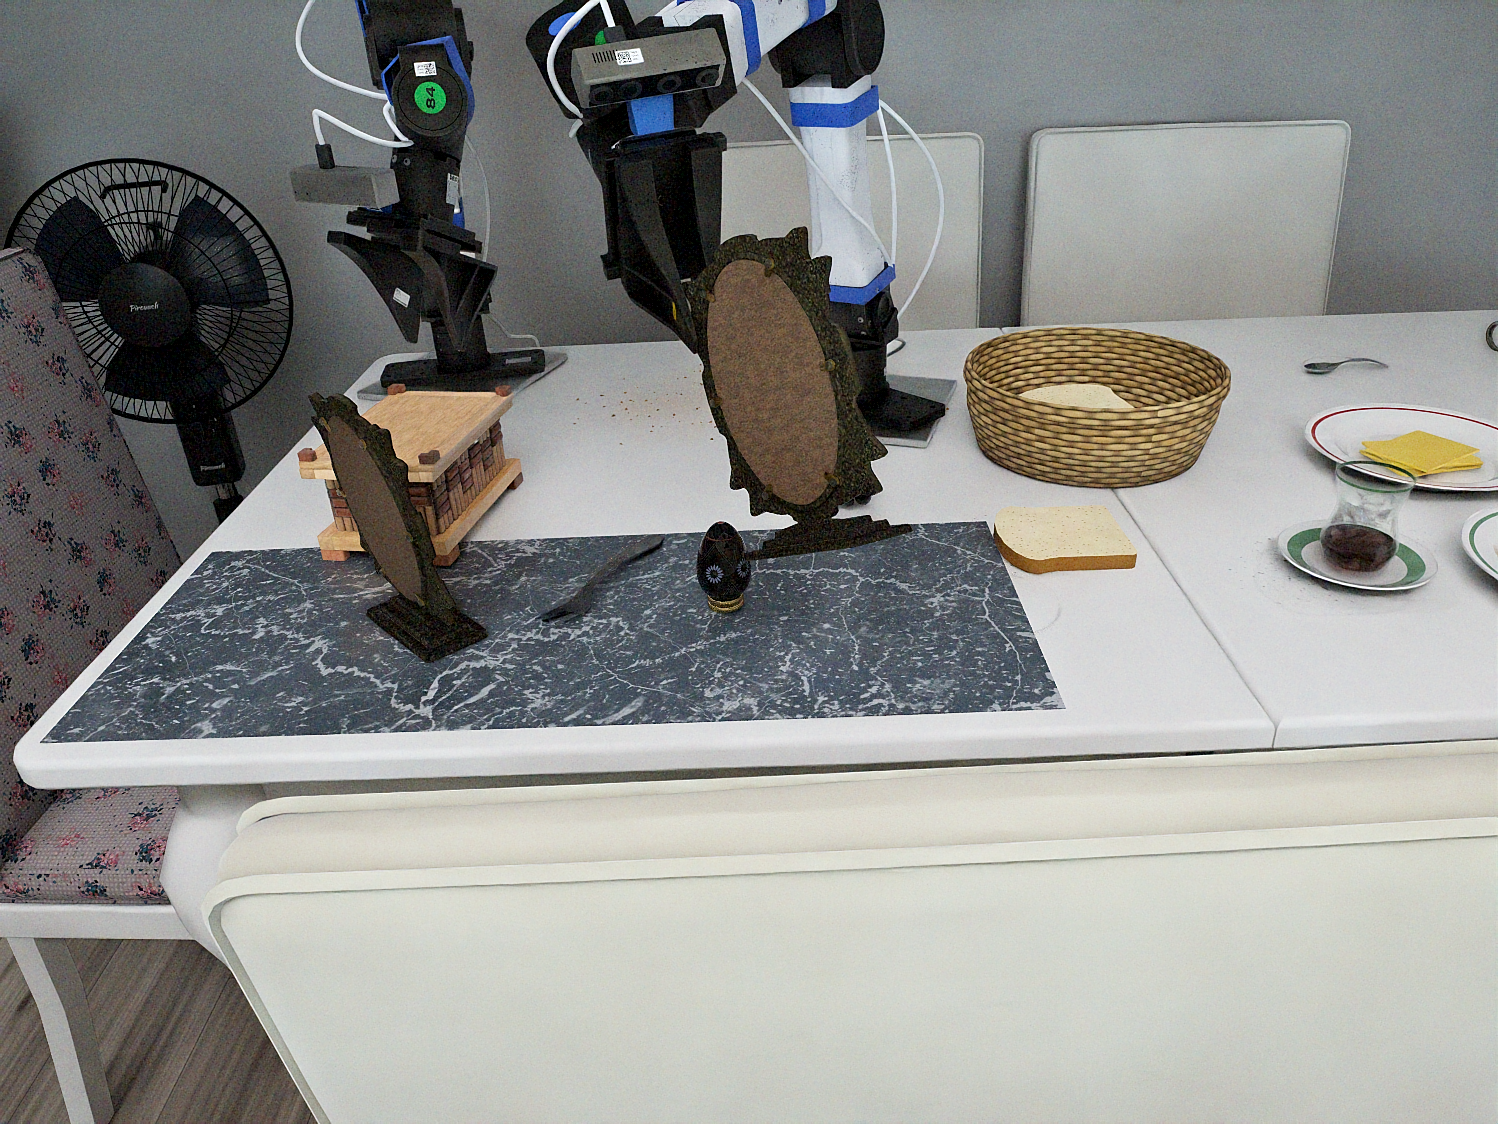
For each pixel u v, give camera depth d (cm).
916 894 32.6
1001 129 171.2
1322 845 32.4
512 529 98.5
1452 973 35.6
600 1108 38.5
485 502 99.0
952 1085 38.1
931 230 166.7
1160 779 34.1
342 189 82.8
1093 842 32.2
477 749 70.7
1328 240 166.5
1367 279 182.6
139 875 105.3
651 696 74.6
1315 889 32.7
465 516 95.4
